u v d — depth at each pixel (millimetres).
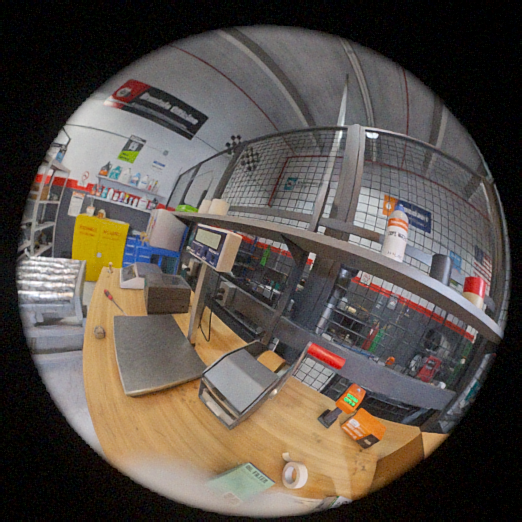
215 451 127
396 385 241
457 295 88
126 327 333
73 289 327
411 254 304
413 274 167
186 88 877
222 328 740
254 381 261
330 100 1439
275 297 1112
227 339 661
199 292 451
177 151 1890
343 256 316
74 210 685
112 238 1382
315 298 564
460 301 79
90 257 1092
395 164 2209
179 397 256
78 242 823
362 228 417
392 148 1854
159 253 1034
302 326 521
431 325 1595
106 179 1006
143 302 597
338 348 413
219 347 578
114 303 437
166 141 1578
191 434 154
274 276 1129
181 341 443
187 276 1202
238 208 789
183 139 1812
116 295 493
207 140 2209
